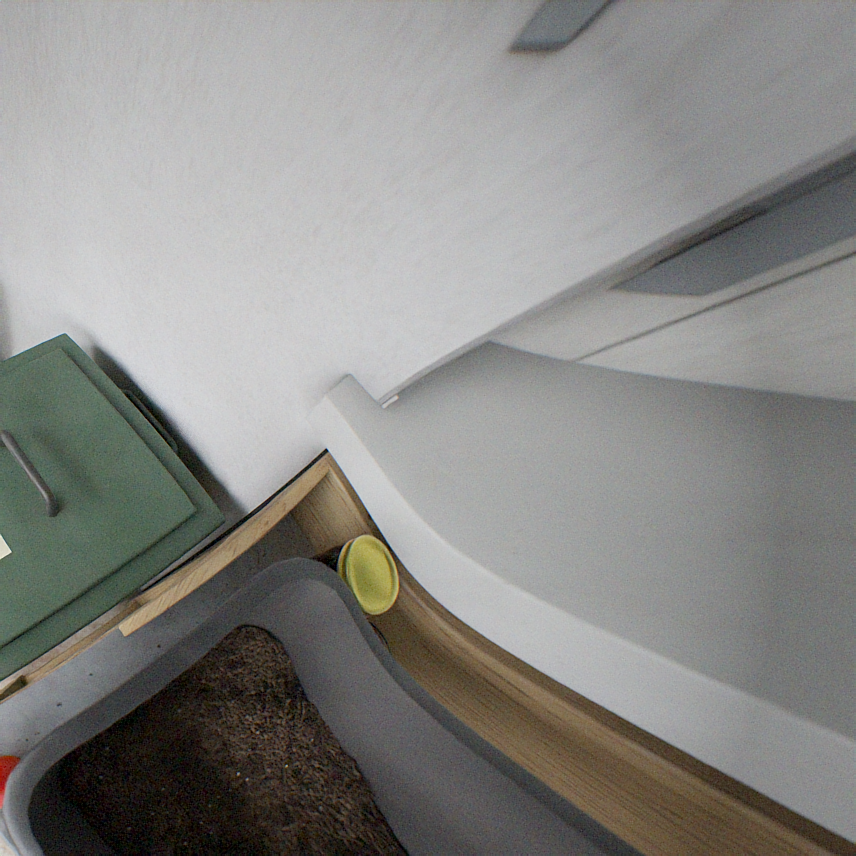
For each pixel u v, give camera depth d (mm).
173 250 360
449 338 203
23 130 413
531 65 172
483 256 187
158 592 887
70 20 311
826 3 153
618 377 235
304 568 238
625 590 208
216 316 380
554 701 249
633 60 164
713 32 159
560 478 223
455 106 182
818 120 157
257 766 275
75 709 336
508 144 177
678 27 161
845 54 154
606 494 219
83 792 270
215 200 271
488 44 176
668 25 161
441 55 182
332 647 253
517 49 173
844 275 210
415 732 216
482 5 176
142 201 338
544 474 225
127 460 524
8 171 489
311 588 246
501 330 192
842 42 154
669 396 229
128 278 465
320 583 236
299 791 265
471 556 218
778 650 200
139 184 324
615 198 170
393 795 259
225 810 266
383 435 247
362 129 198
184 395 528
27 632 460
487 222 184
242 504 543
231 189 255
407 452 240
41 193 465
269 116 222
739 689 198
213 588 375
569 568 212
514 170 177
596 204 172
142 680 216
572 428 230
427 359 213
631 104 165
